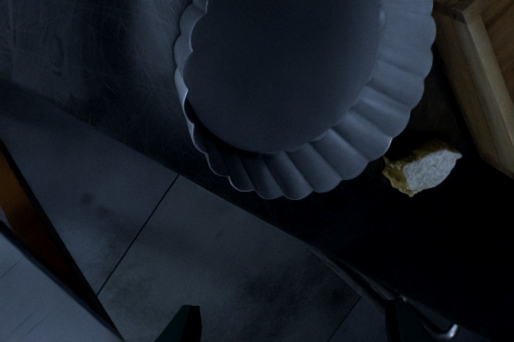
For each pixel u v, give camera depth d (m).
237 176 0.435
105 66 0.396
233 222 1.590
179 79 0.403
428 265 0.582
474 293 0.625
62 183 1.372
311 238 0.513
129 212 1.463
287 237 1.676
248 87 0.440
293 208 0.495
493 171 0.574
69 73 0.388
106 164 1.398
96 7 0.381
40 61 0.379
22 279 0.614
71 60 0.386
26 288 0.619
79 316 0.655
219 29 0.416
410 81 0.464
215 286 1.637
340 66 0.464
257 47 0.432
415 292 0.588
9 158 0.963
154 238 1.514
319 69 0.458
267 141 0.461
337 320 1.861
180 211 1.517
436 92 0.514
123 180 1.429
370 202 0.526
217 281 1.634
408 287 0.581
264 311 1.734
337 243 0.526
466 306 0.627
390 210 0.538
